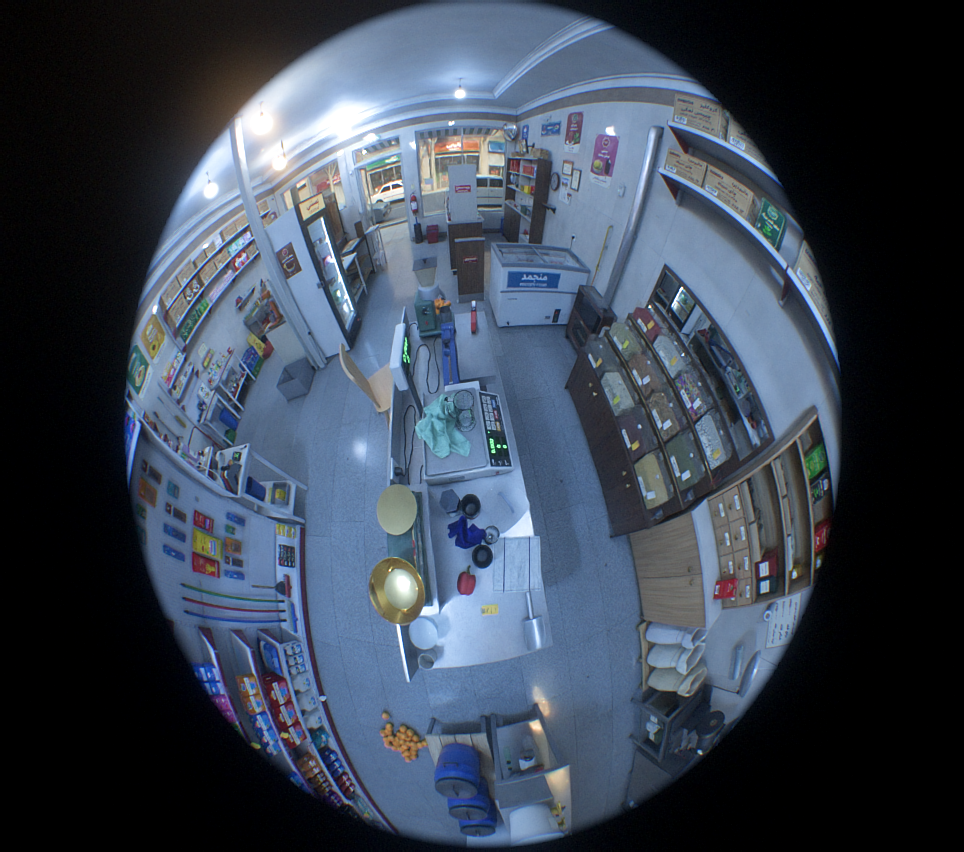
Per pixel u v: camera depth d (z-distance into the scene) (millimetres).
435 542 809
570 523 1650
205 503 480
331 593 1266
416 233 4205
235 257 1354
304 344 2107
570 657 1104
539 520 1671
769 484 351
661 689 530
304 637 900
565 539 1590
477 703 929
